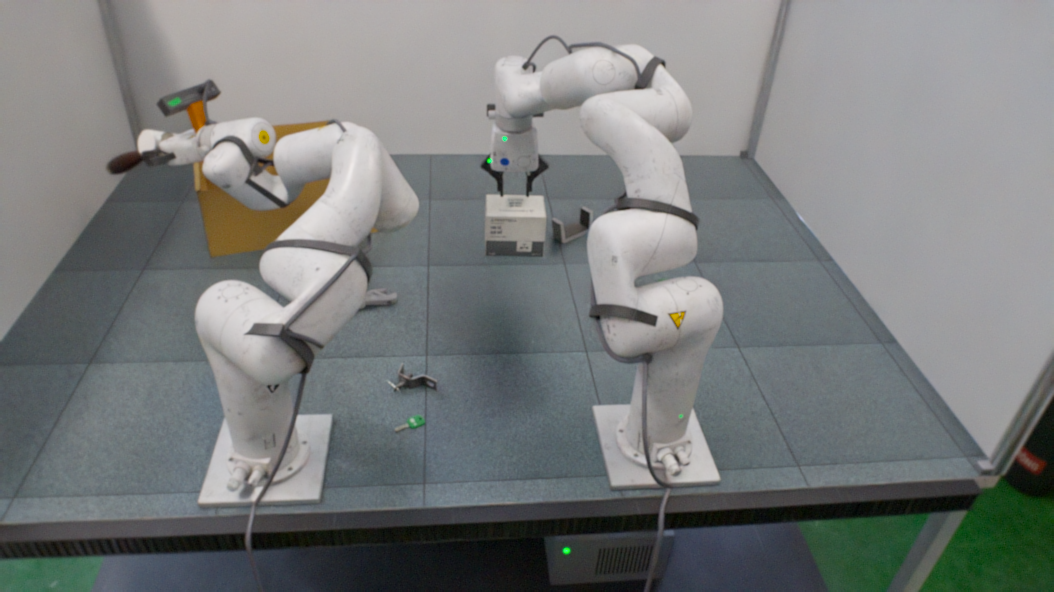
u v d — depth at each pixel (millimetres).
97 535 1032
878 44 1535
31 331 1381
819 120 1790
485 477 1153
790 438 1253
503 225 1630
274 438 1075
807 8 1836
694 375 1082
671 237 1012
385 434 1217
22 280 1429
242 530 1054
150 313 1444
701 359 1069
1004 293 1195
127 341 1373
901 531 2180
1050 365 1082
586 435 1237
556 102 1246
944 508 1197
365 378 1324
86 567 1949
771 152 2061
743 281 1641
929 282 1386
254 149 1338
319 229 1013
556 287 1586
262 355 909
